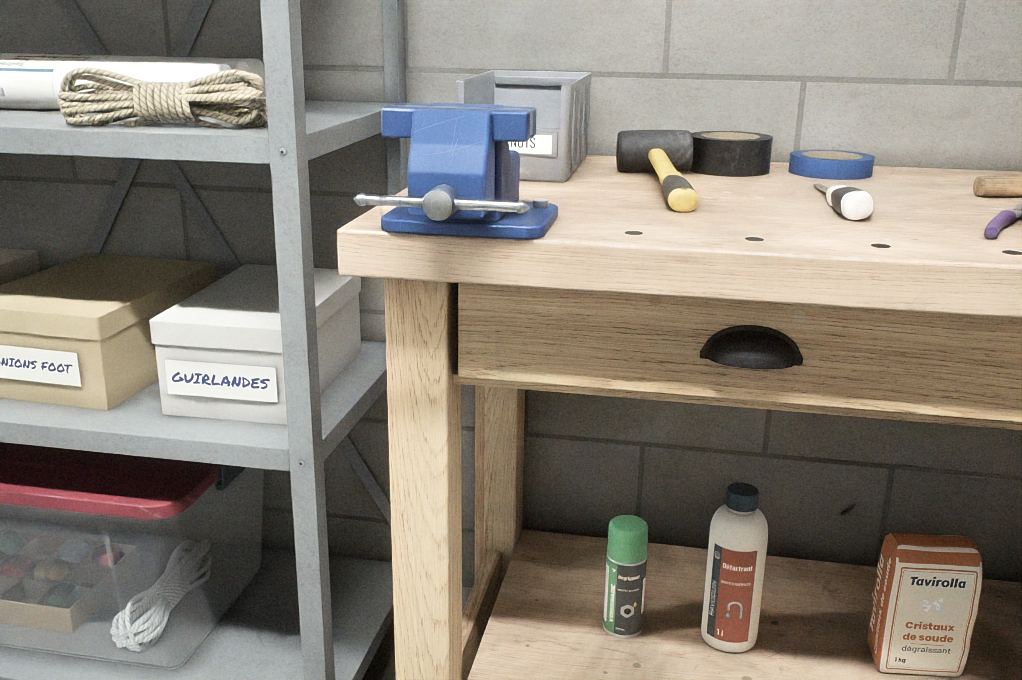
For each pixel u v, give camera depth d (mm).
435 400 1115
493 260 1003
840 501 1649
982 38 1393
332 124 1293
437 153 934
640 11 1469
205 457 1328
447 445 1132
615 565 1398
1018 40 1385
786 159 1495
